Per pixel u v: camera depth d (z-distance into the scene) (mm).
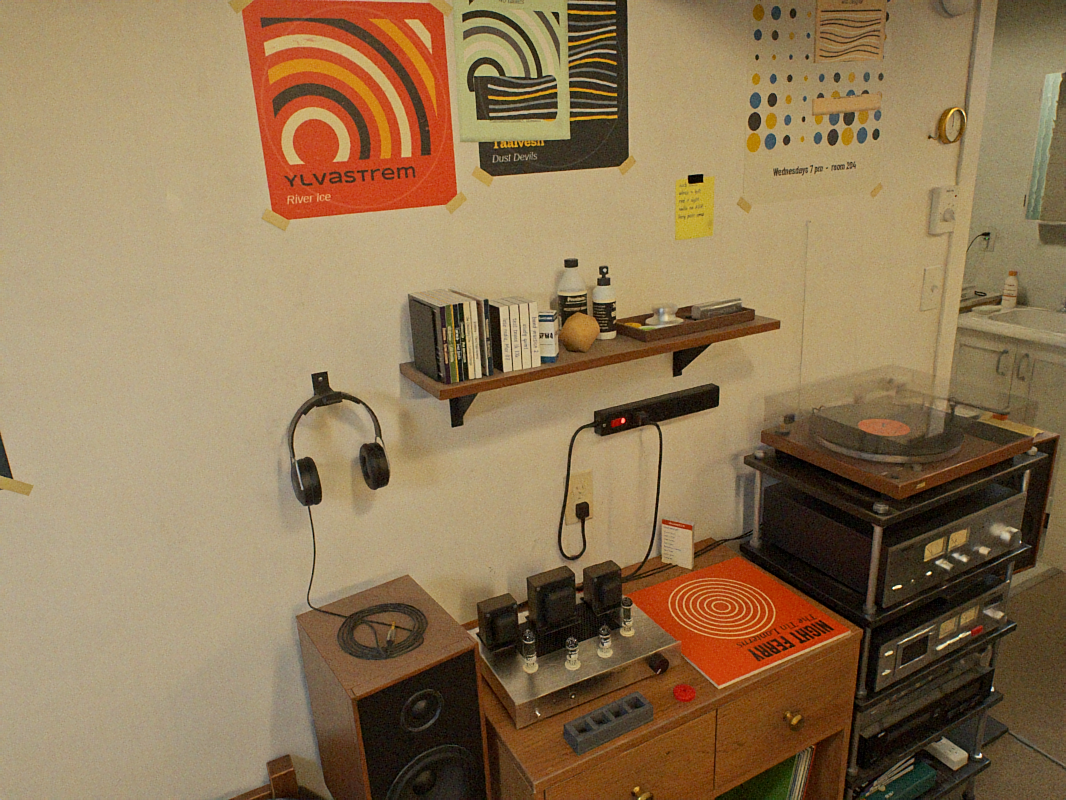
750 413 1771
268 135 1140
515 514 1535
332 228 1220
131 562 1210
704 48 1455
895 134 1755
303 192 1184
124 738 1280
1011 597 2687
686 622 1481
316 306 1241
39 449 1108
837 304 1812
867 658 1502
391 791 1142
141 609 1237
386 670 1114
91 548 1177
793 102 1589
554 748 1201
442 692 1155
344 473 1340
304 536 1336
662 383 1624
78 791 1266
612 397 1571
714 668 1348
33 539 1135
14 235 1026
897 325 1936
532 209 1376
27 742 1207
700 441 1720
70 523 1153
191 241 1130
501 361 1239
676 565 1686
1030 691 2242
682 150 1493
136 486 1184
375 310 1289
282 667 1382
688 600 1550
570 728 1199
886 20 1650
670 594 1574
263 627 1345
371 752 1107
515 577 1577
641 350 1334
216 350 1187
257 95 1119
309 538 1341
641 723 1234
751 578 1613
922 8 1692
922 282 1938
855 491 1483
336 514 1353
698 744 1298
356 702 1067
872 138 1722
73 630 1196
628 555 1709
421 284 1315
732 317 1451
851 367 1895
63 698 1216
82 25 1001
